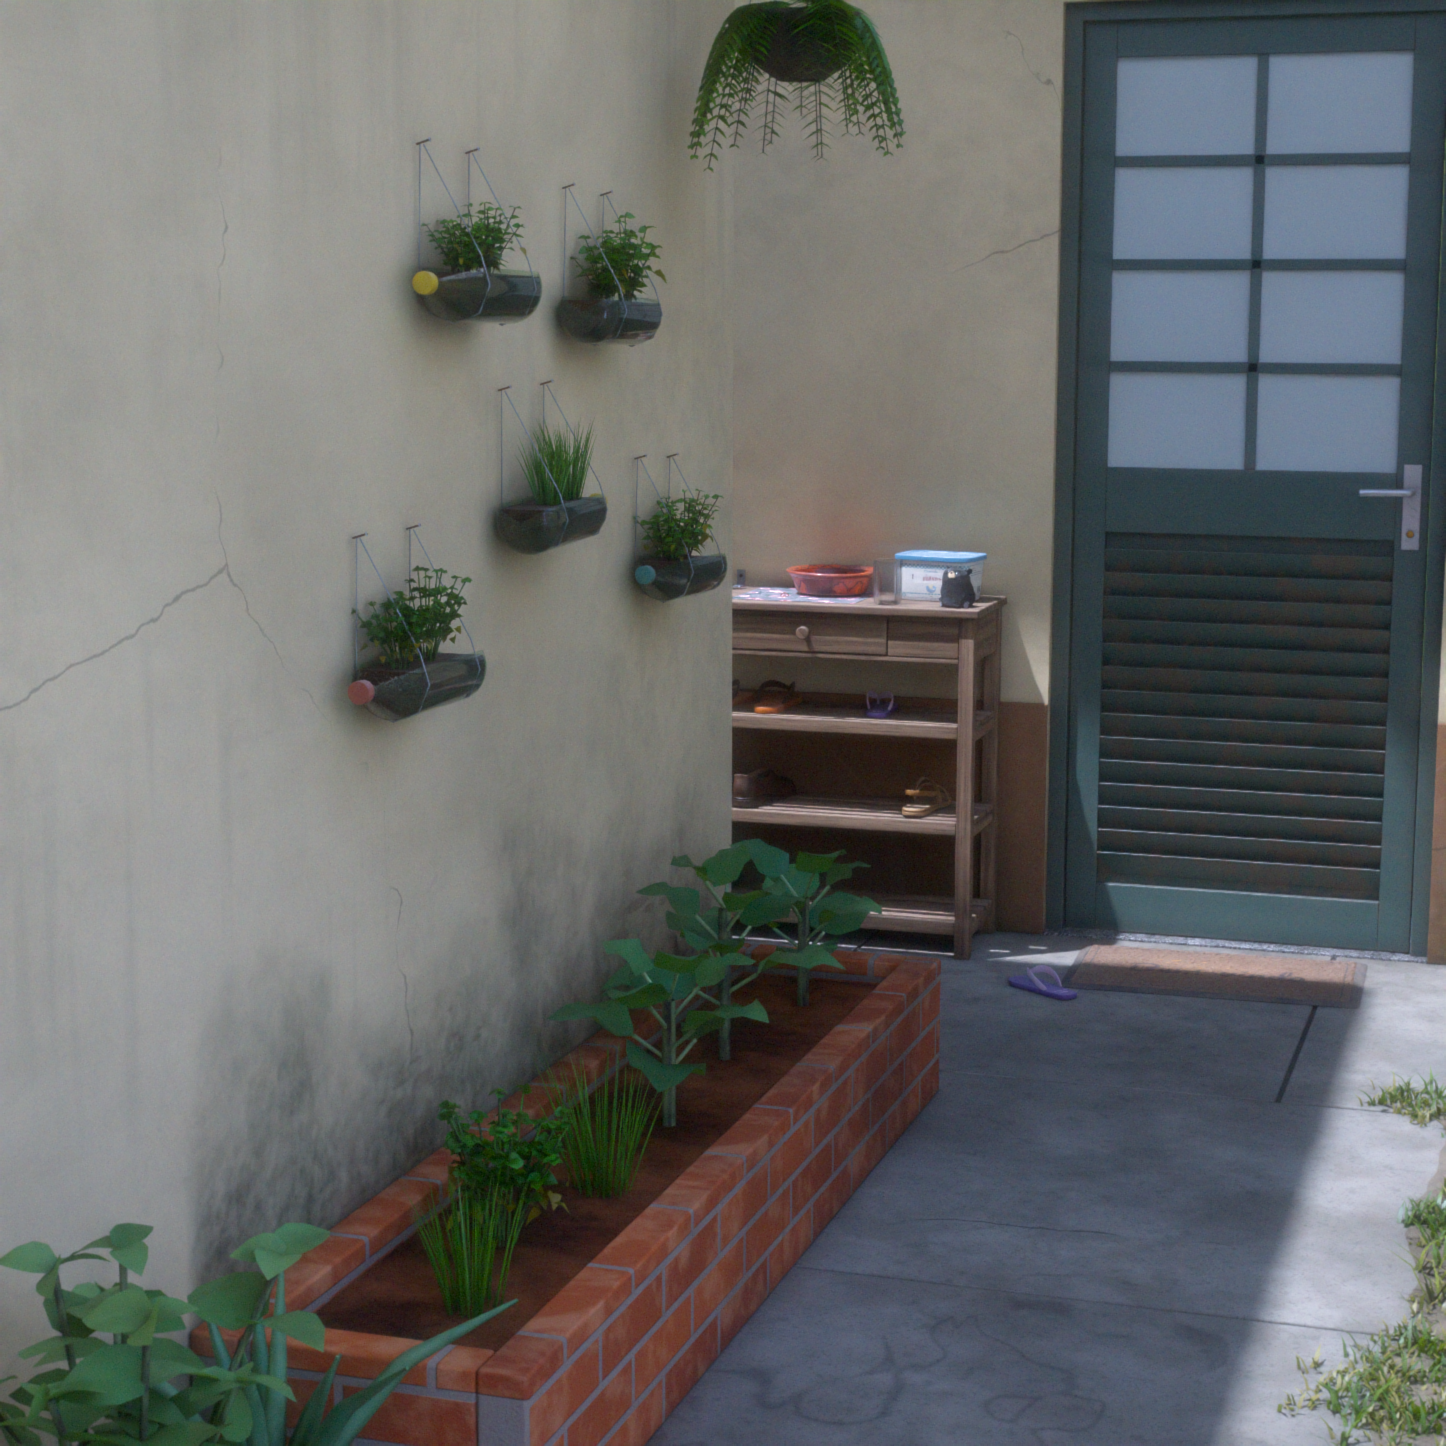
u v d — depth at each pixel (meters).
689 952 5.000
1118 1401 3.656
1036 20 6.029
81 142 2.862
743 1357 3.804
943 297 6.186
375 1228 3.570
